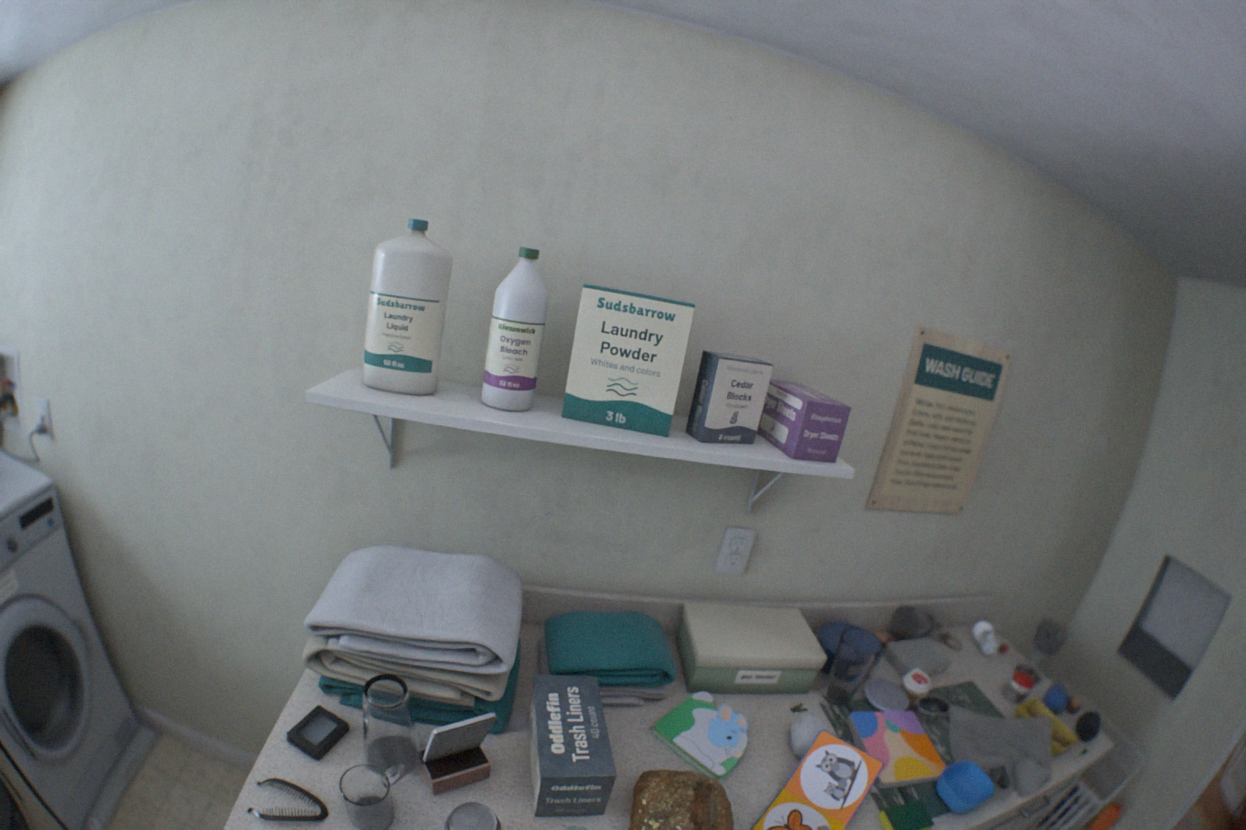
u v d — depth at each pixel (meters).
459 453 0.901
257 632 0.955
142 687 0.977
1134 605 1.028
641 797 0.552
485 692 0.659
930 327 0.937
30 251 0.667
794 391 0.808
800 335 0.912
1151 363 1.058
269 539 0.903
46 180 0.635
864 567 1.063
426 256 0.686
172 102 0.670
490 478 0.918
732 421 0.783
